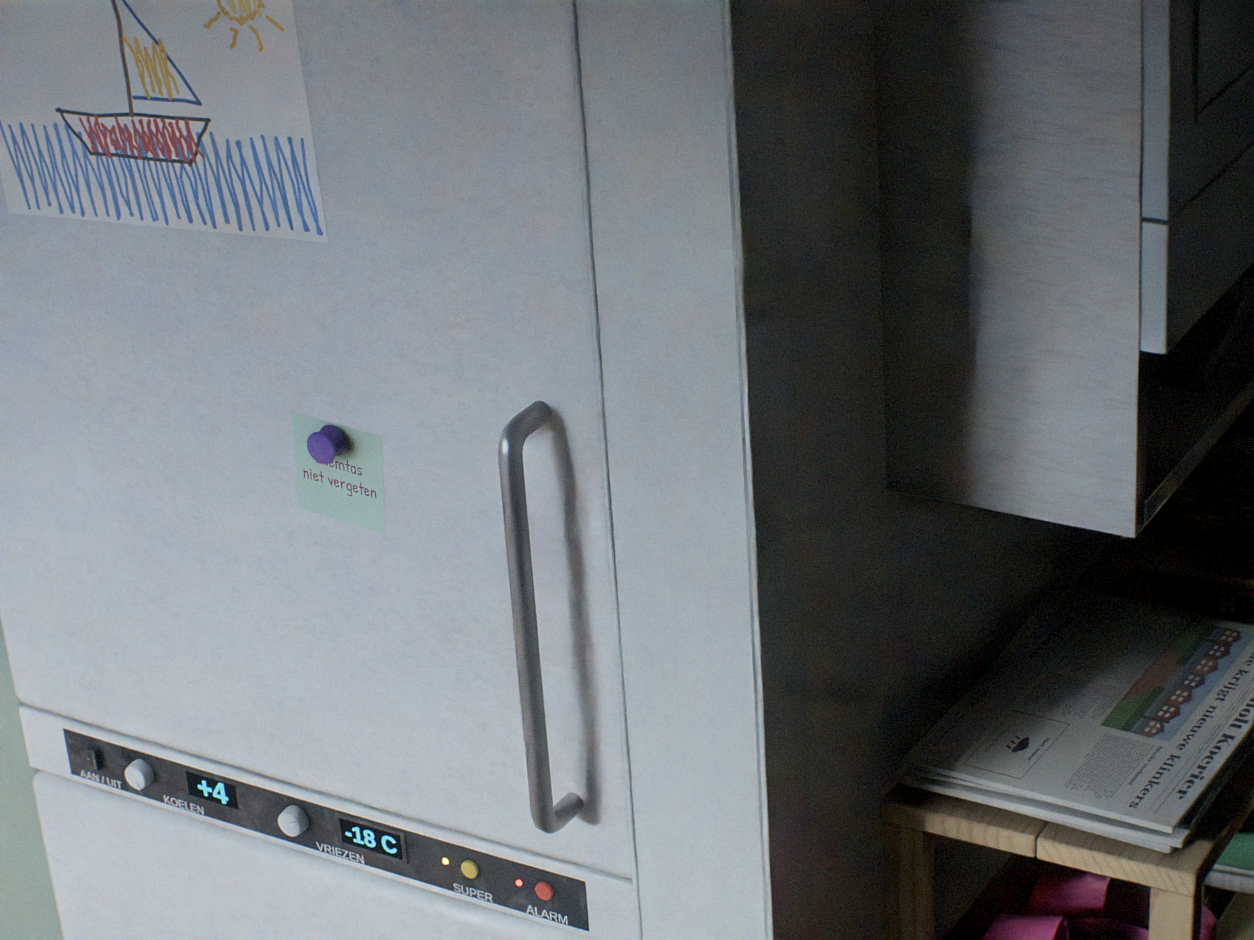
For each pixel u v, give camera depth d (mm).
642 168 1603
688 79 1561
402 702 1954
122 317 1944
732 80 1547
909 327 1780
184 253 1886
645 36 1564
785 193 1627
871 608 1856
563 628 1845
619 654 1768
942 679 1992
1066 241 1694
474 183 1730
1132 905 2033
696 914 1827
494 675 1896
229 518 1970
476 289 1764
